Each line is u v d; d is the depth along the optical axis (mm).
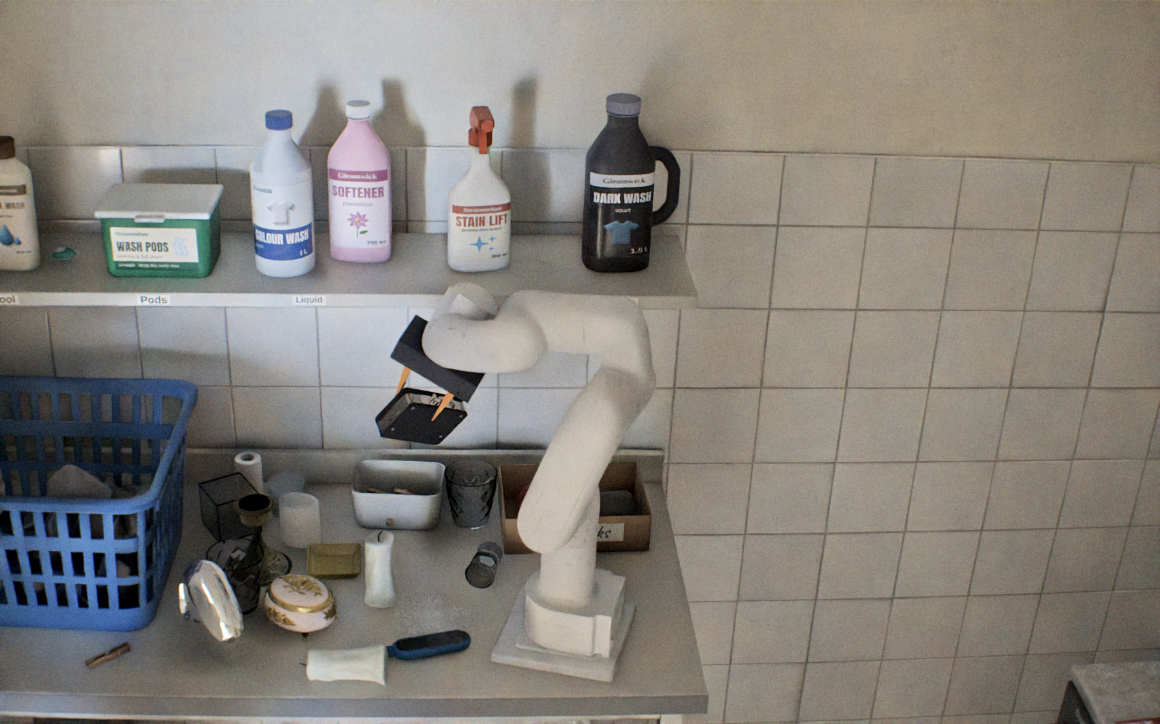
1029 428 2737
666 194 2347
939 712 3039
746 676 2953
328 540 2482
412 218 2462
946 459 2753
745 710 2994
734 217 2503
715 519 2775
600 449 1955
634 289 2303
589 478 1981
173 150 2378
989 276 2587
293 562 2420
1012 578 2893
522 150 2423
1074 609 2943
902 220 2527
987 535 2841
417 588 2375
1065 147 2494
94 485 2267
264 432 2624
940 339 2637
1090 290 2614
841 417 2697
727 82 2402
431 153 2414
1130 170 2514
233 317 2519
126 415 2589
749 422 2686
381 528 2514
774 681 2965
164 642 2216
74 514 2280
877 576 2864
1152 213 2554
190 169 2395
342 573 2366
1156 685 2101
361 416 2623
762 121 2436
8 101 2325
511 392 2623
